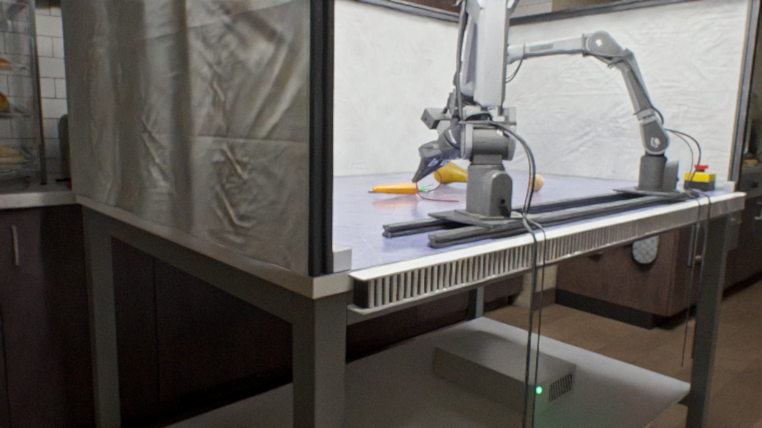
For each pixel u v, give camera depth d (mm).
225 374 2078
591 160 2060
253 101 679
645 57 1883
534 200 1367
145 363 1872
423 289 718
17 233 1579
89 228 1329
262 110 670
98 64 1098
